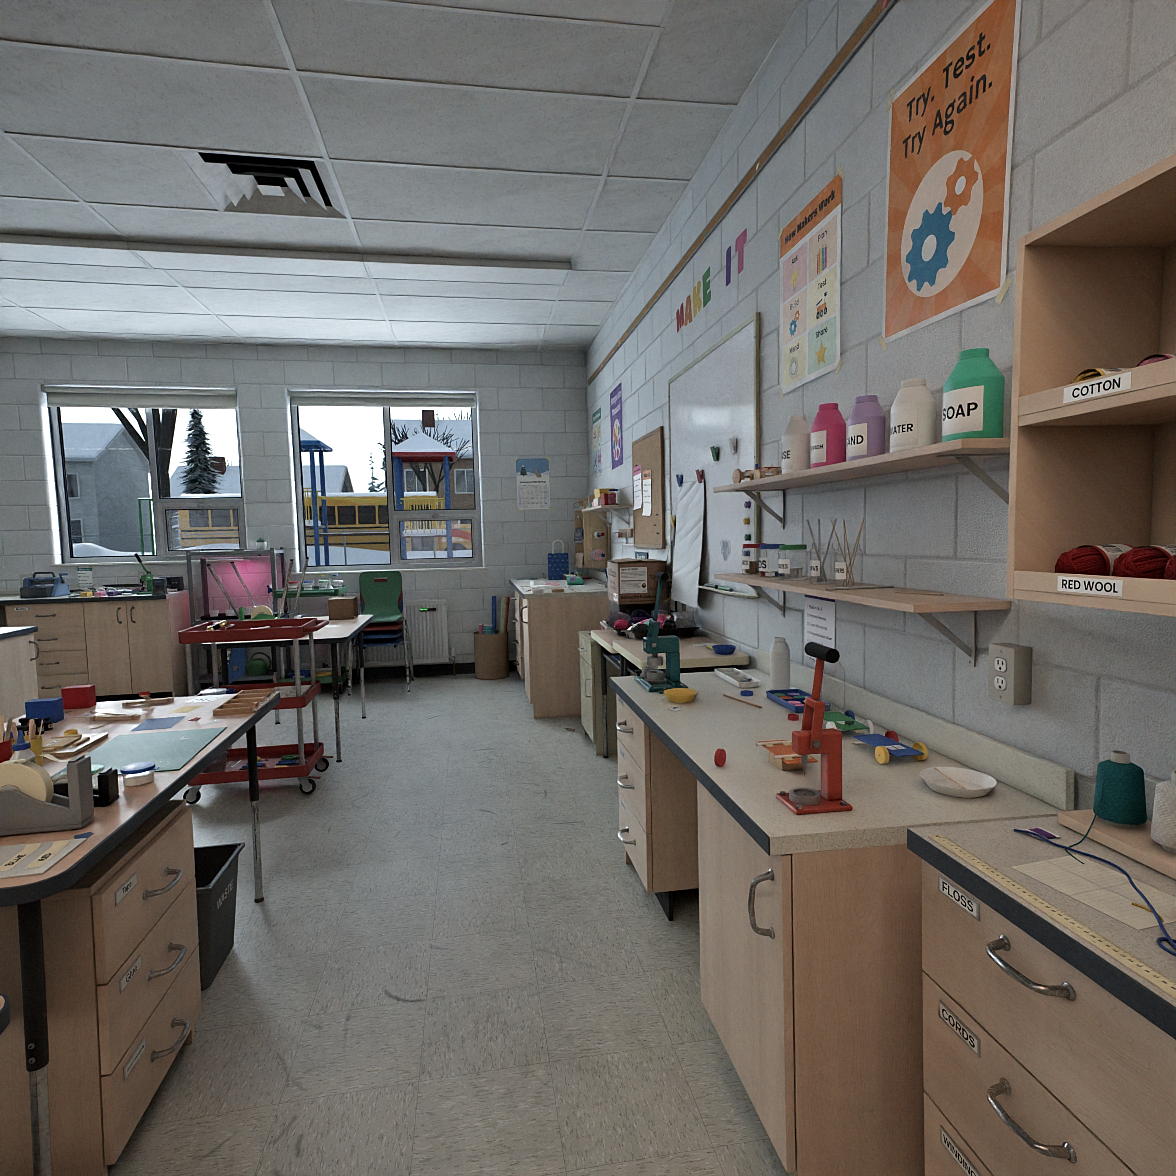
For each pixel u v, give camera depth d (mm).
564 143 3180
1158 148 1239
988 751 1612
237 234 4063
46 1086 1344
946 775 1567
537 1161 1533
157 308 5325
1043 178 1470
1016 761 1532
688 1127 1607
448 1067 1800
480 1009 2009
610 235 4154
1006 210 1563
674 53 2616
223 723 2244
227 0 2341
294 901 2631
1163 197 1029
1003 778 1572
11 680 4484
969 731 1678
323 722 5152
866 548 2135
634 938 2331
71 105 2888
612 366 5619
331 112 2929
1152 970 853
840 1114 1382
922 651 1892
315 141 3136
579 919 2451
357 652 6351
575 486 6853
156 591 5852
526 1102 1685
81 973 1445
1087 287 1203
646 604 4276
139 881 1596
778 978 1368
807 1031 1359
